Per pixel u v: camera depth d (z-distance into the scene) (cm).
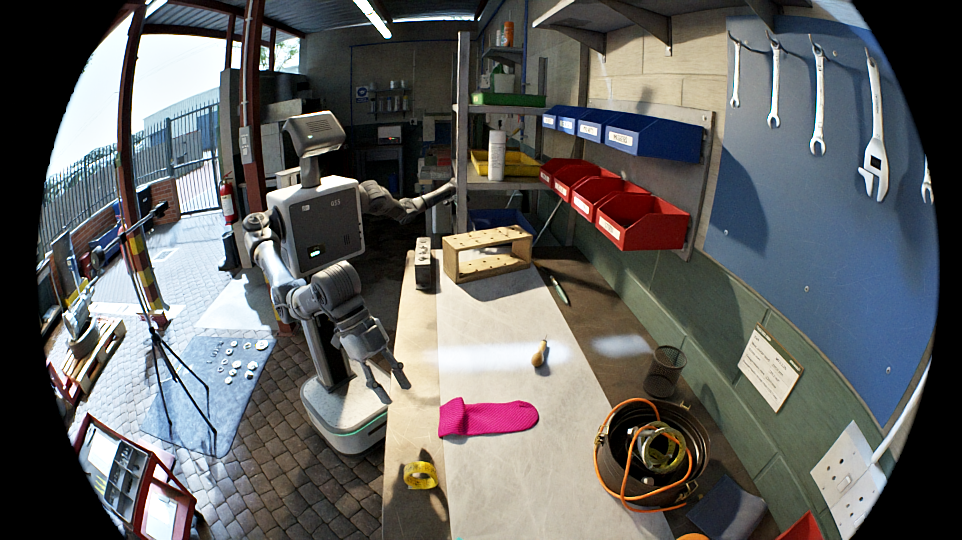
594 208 86.1
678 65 67.7
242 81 146.6
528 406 69.1
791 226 41.2
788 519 31.0
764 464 44.0
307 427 156.8
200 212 495.5
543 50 169.6
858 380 24.4
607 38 99.7
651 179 87.3
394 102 469.8
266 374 186.9
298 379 187.7
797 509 30.0
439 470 55.7
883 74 11.2
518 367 81.4
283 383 182.6
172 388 153.7
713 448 55.8
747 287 56.2
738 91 47.9
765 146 44.6
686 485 43.3
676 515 43.9
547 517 47.0
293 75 378.2
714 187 64.2
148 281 188.8
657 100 80.3
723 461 52.2
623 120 73.8
